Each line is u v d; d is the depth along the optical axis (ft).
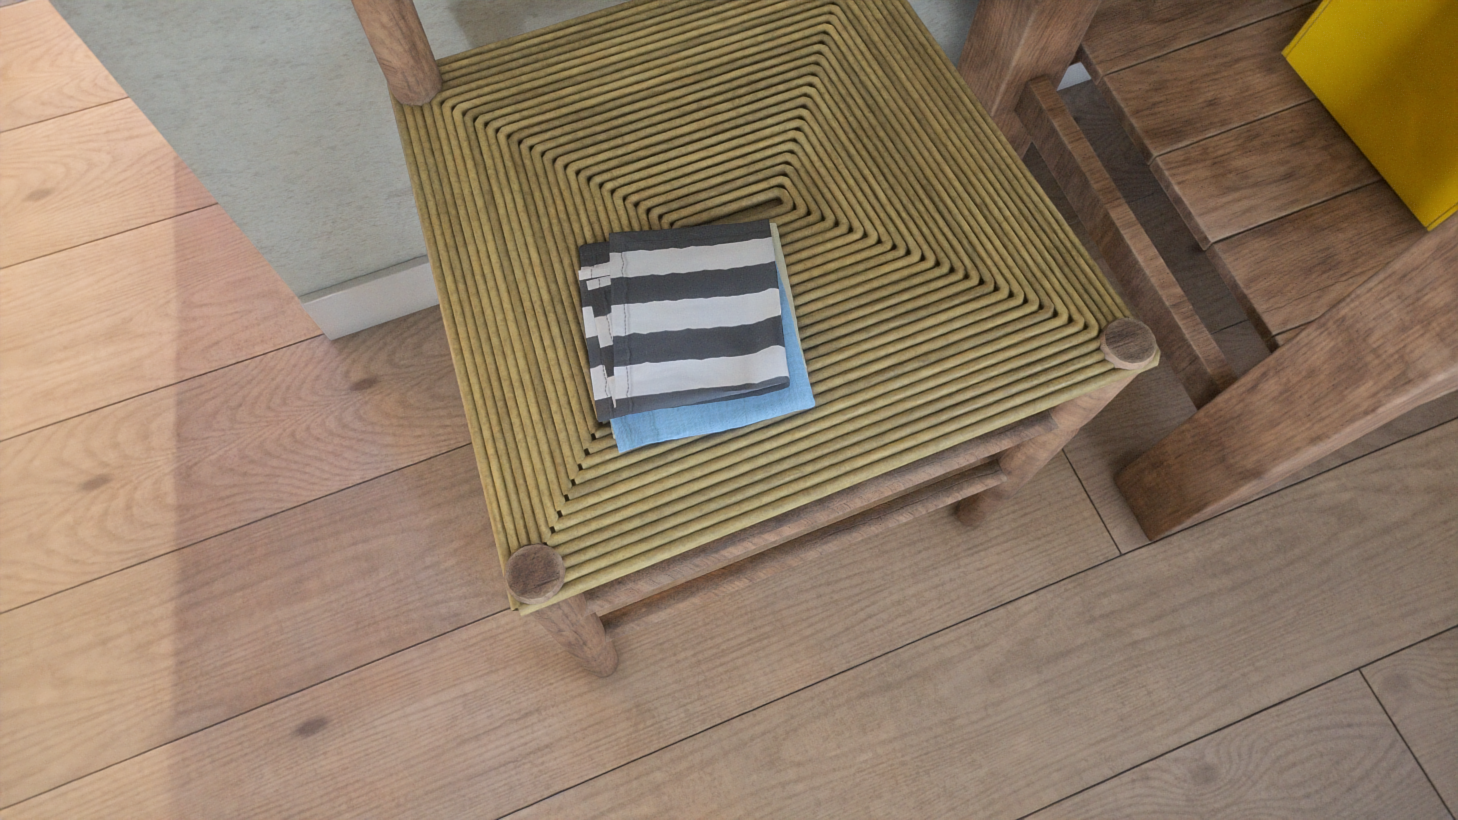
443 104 2.440
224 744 3.307
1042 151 3.510
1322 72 3.266
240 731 3.321
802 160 2.395
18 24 4.319
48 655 3.402
